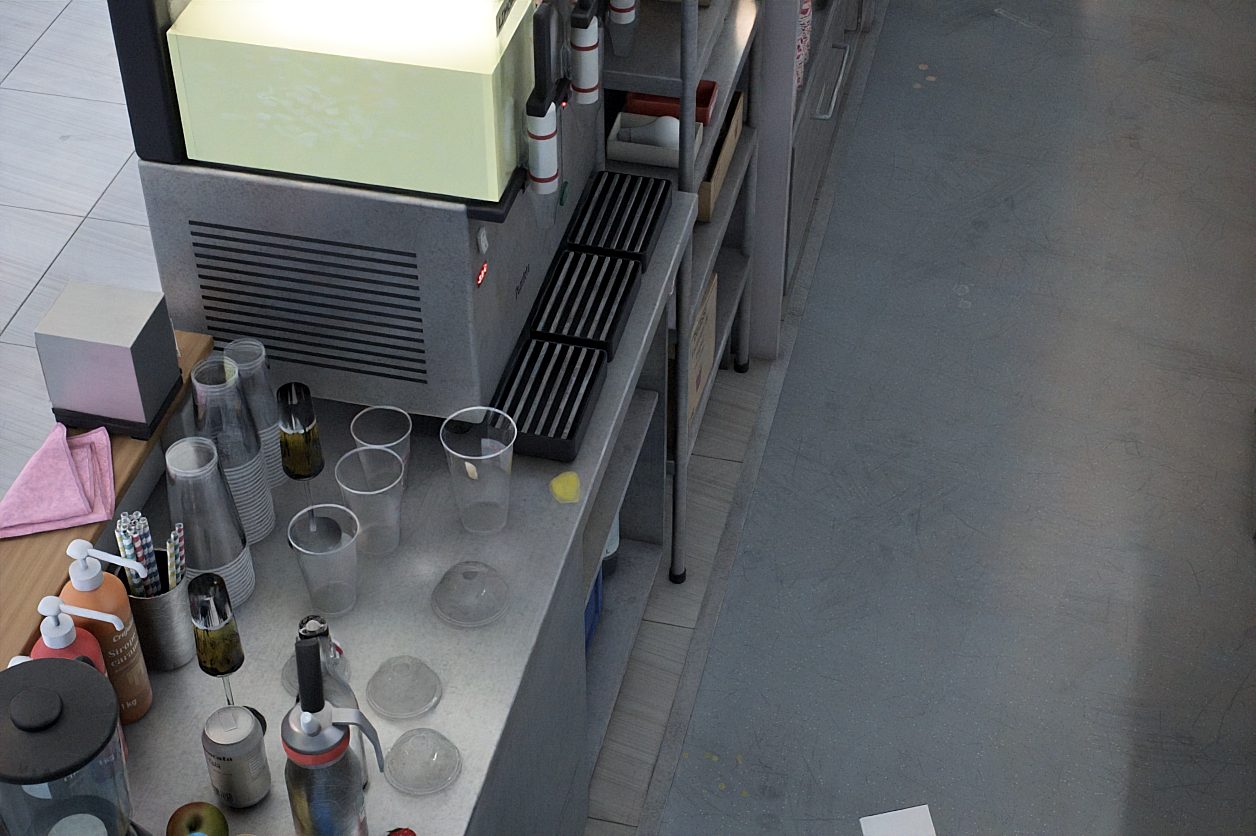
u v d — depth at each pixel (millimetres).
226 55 2353
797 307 4344
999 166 4740
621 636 3462
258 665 2403
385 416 2732
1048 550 3810
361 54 2317
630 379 2792
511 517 2590
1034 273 4439
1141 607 3702
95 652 2170
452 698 2367
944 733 3483
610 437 2708
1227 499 3913
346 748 2059
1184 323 4313
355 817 2121
